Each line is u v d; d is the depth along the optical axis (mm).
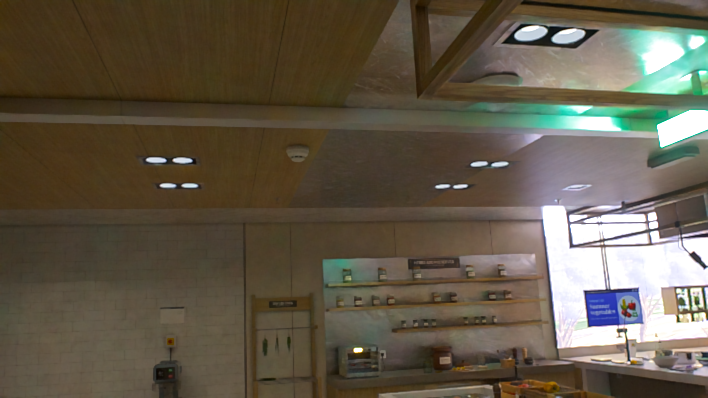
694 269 7338
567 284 6898
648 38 1989
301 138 2956
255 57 2002
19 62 1945
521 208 6138
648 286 7138
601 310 6627
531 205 5319
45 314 5626
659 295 7147
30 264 5687
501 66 2174
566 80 2340
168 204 4488
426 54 1606
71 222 5715
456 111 2655
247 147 3069
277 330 6083
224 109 2414
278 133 2857
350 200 4671
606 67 2225
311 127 2565
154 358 5764
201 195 4215
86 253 5823
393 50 1998
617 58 2145
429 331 6428
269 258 6217
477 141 3158
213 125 2475
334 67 2115
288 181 3900
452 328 6299
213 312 5978
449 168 3746
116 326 5747
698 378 4676
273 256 6231
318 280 6285
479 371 5855
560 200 5128
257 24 1774
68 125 2592
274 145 3056
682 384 5202
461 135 3033
